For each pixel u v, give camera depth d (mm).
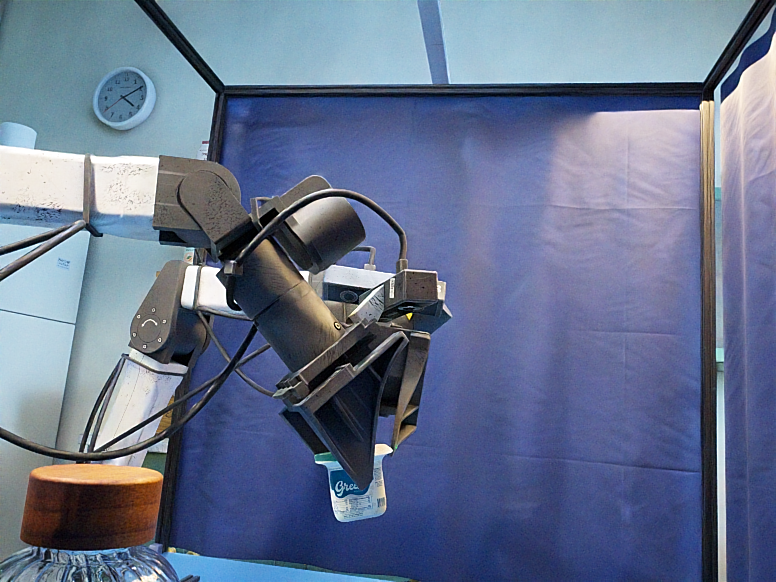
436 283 514
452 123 1327
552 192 1251
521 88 1273
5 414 2120
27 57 2770
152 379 816
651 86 1229
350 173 1346
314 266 536
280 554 1233
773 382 952
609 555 1123
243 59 2545
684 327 1165
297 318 505
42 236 458
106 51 2690
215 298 810
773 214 988
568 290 1225
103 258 2506
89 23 2735
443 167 1316
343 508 501
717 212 1790
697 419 1140
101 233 525
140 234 513
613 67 2232
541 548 1144
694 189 1212
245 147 1399
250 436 1256
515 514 1148
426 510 1192
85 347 2449
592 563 1131
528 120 1297
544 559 1143
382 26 2446
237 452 1254
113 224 486
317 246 518
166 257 2450
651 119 1254
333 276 638
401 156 1322
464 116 1319
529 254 1238
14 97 2743
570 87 1257
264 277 502
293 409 493
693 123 1236
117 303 2456
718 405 1966
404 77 2388
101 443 828
